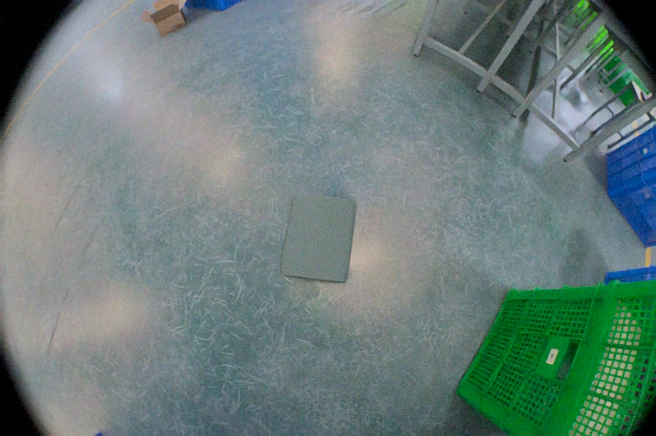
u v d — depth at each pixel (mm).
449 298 766
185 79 1010
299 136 905
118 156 887
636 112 447
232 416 647
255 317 738
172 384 660
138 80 1034
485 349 694
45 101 1090
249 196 839
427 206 845
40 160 903
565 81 1171
